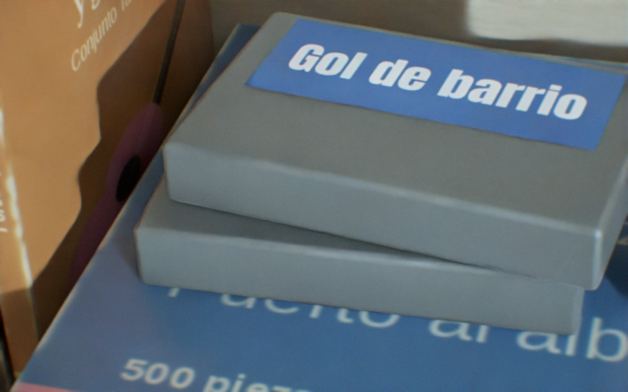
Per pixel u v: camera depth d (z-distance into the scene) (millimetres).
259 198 364
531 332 359
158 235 367
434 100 377
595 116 369
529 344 356
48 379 351
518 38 478
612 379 345
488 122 368
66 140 397
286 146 363
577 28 471
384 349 356
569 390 343
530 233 339
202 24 488
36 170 382
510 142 361
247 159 360
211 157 363
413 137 364
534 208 340
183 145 365
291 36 405
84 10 397
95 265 385
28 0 364
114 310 371
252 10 500
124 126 435
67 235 406
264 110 376
